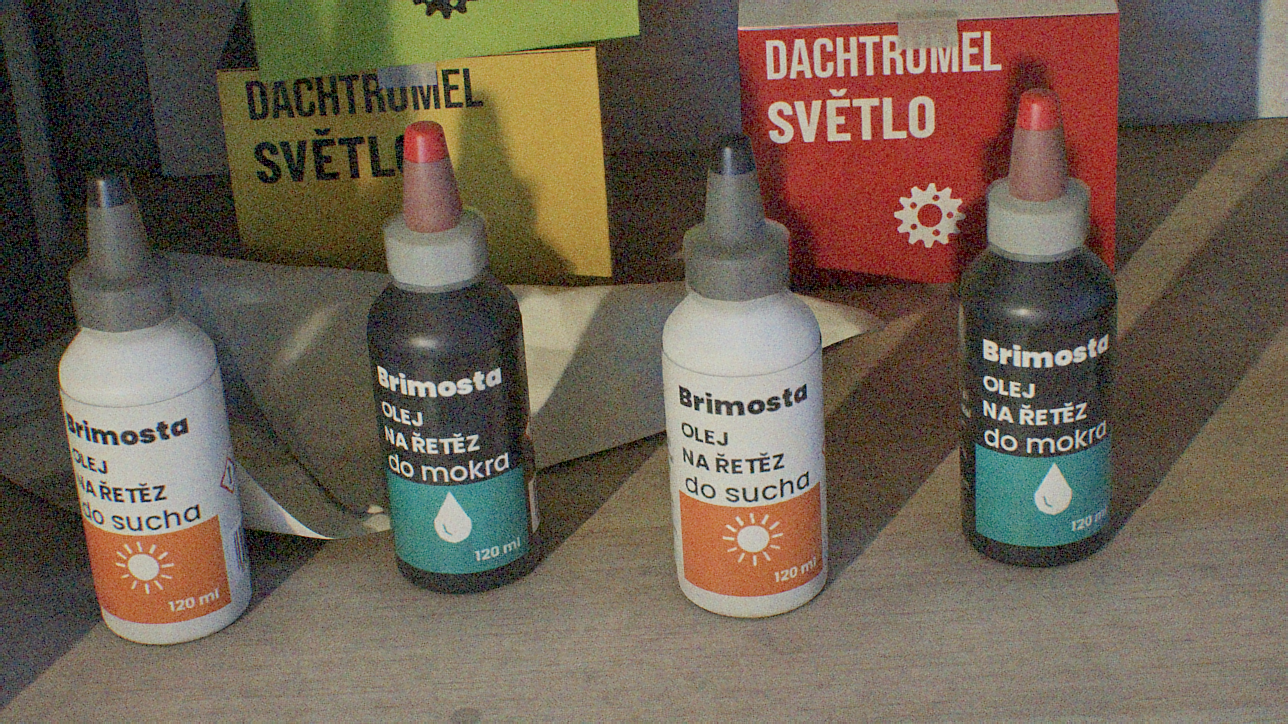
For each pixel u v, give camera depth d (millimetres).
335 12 878
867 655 736
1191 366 878
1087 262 741
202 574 754
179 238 1022
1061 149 728
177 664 753
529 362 887
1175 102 1068
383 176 917
